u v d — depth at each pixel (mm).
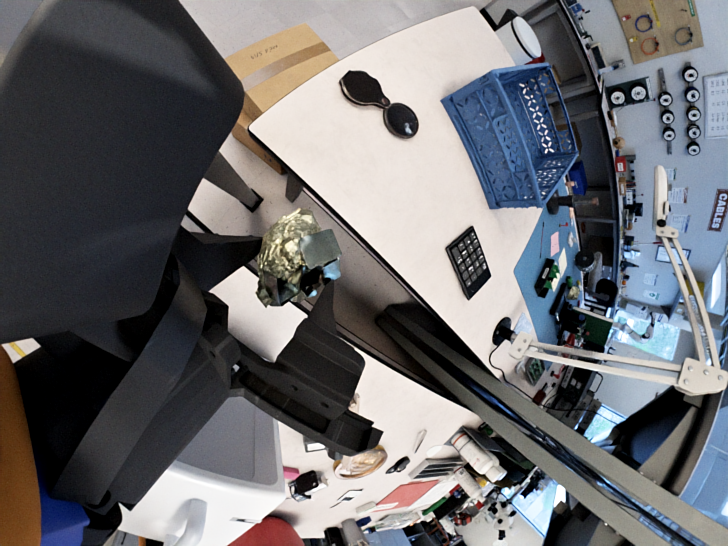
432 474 599
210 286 122
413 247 363
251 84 445
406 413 449
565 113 326
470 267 405
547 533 369
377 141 306
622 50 584
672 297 1414
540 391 854
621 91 764
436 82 320
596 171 1631
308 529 457
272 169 953
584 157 1651
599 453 234
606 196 1713
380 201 326
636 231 1574
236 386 65
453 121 343
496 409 1088
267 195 971
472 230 398
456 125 344
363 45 944
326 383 65
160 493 71
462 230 398
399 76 293
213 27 620
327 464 400
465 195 387
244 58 413
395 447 472
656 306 1743
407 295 1372
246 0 624
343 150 291
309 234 134
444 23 297
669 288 1420
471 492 558
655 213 273
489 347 520
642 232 1499
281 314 303
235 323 280
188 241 90
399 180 331
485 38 342
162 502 72
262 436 160
